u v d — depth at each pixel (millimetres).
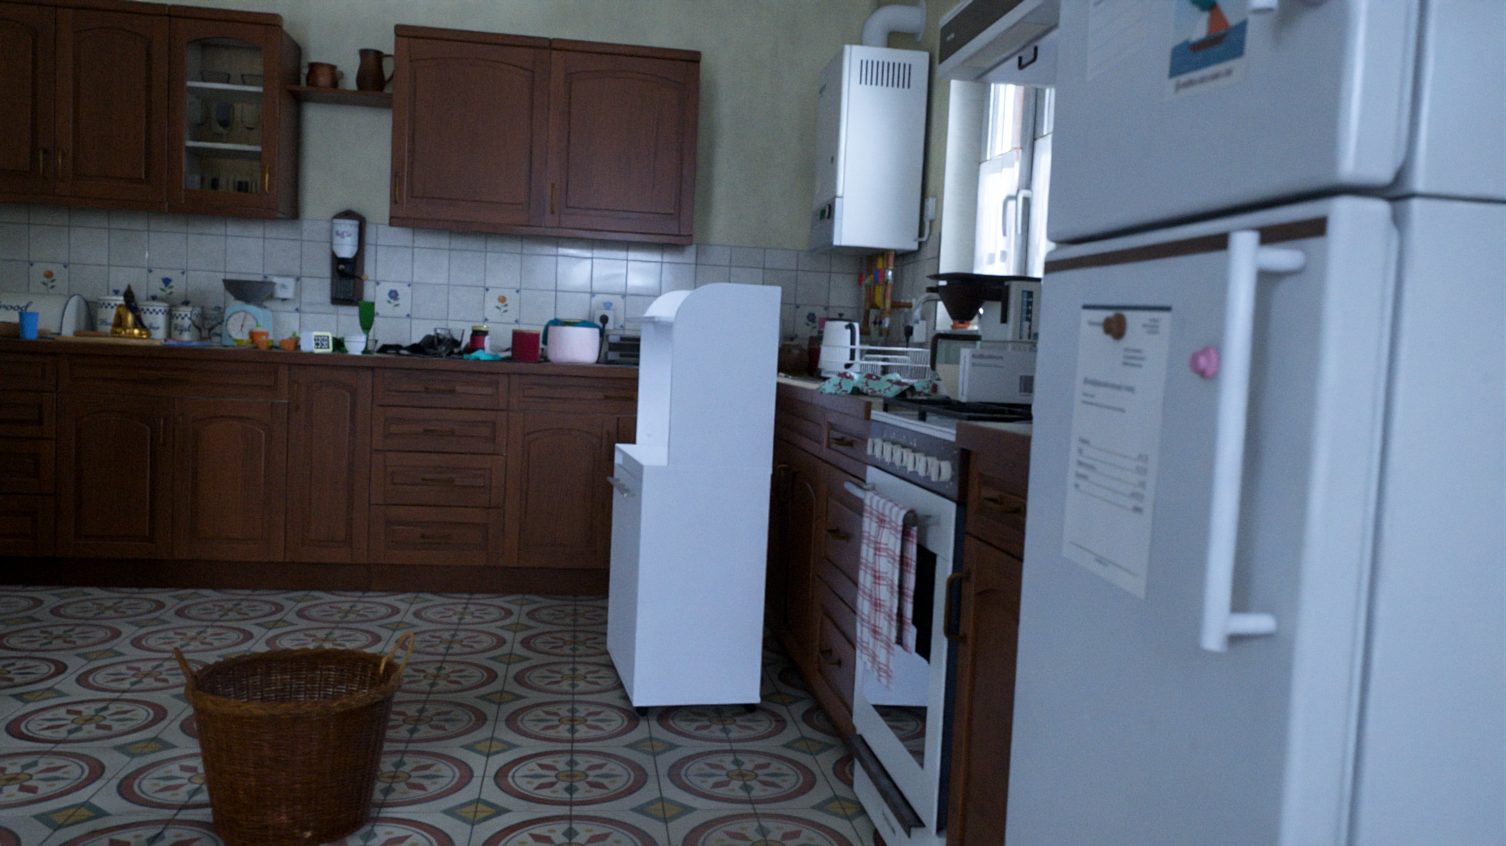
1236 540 1025
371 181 4886
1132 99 1255
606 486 4535
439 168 4598
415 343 4659
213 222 4802
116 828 2313
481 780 2658
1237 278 935
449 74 4578
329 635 3835
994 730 1778
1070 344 1389
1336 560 926
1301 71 958
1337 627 930
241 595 4331
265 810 2231
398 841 2318
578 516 4530
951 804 1954
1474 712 954
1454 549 940
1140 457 1204
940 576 1996
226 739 2205
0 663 3351
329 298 4891
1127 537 1225
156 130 4433
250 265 4836
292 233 4851
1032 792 1448
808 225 5172
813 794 2673
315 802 2255
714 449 3125
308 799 2250
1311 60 945
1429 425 929
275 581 4447
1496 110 917
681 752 2904
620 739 2976
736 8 5056
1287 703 943
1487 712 956
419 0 4862
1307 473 929
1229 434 942
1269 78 1003
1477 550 943
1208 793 1053
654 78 4703
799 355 4396
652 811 2530
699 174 5085
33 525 4248
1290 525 948
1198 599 1083
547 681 3445
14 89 4353
